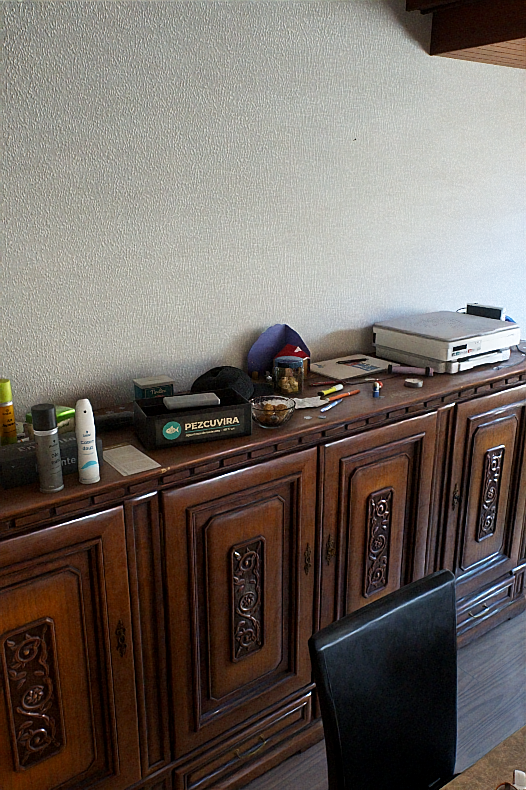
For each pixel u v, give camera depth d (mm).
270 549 1962
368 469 2140
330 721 1364
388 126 2421
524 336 3298
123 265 1940
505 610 2935
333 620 2219
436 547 2510
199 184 2022
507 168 2889
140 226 1942
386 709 1474
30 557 1501
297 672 2159
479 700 2526
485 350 2402
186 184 1997
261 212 2183
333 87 2232
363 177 2410
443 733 1602
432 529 2465
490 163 2813
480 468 2535
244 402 1789
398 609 1486
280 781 2186
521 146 2909
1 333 1781
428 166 2596
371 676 1437
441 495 2443
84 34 1723
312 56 2152
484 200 2851
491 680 2626
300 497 1966
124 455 1639
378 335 2507
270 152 2146
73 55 1720
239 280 2197
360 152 2372
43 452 1417
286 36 2078
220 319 2190
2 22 1608
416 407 2190
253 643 2016
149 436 1661
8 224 1725
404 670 1501
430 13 2407
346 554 2188
